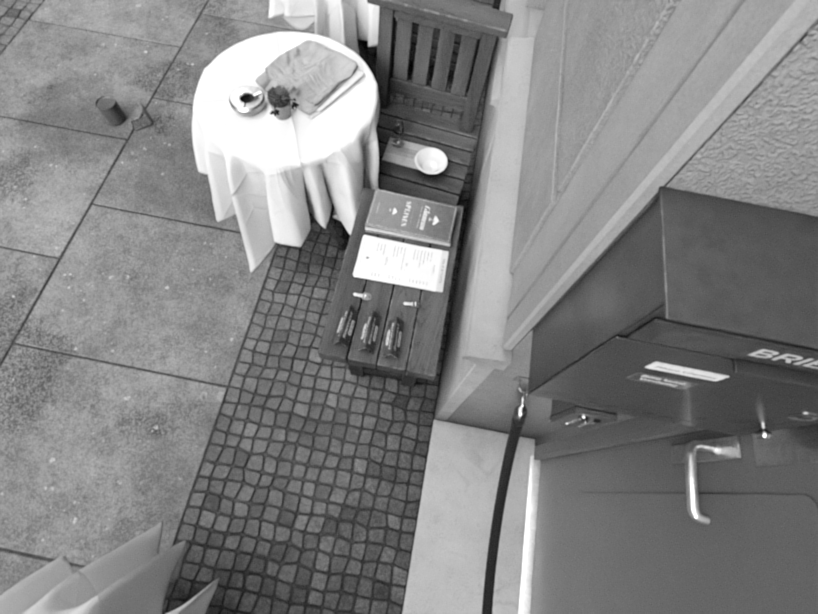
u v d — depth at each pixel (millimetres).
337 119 1496
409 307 1396
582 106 666
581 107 671
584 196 593
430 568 1644
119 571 1232
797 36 278
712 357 461
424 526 1697
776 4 281
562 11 956
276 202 1527
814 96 311
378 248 1468
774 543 678
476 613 1597
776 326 366
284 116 1462
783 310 372
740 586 724
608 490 1216
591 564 1224
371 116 1506
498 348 918
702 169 390
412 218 1496
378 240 1479
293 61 1557
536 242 828
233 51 1584
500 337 927
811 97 312
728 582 749
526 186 982
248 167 1479
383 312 1384
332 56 1558
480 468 1791
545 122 911
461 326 1502
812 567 611
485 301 966
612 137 543
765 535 696
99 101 2275
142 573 1131
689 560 852
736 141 357
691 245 392
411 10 1536
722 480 812
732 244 395
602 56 615
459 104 1830
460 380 1254
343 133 1470
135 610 1107
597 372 571
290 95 1498
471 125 1875
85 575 1101
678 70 400
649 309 404
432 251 1476
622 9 569
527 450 1830
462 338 1405
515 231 1009
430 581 1627
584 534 1299
